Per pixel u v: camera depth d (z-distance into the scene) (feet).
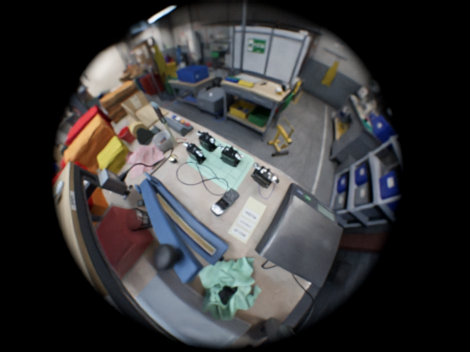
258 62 3.942
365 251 1.826
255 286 0.923
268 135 6.048
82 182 0.610
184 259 0.483
